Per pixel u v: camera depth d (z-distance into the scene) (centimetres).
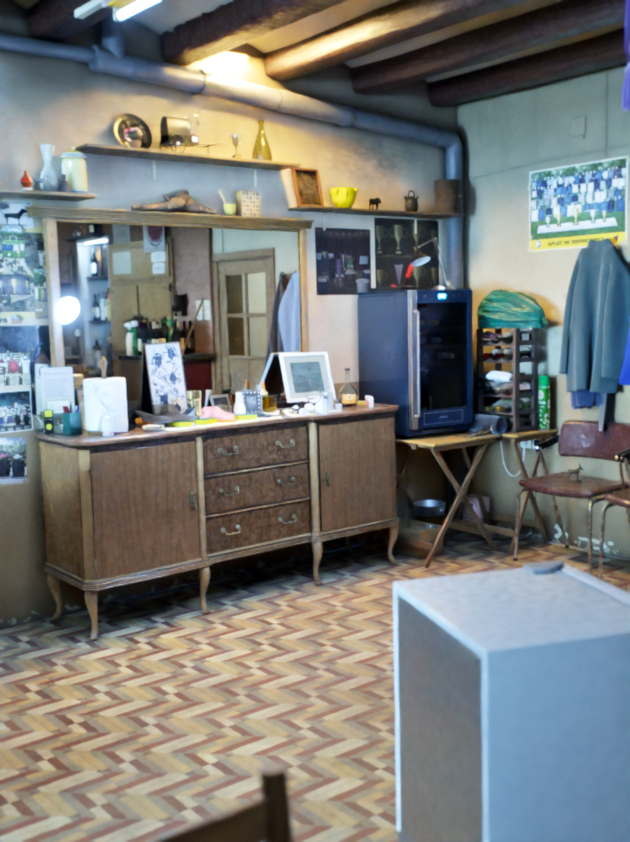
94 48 460.1
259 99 517.7
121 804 292.6
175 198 493.1
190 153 484.5
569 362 559.5
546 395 578.1
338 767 312.3
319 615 467.4
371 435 533.6
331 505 519.6
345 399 538.3
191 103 505.3
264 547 496.0
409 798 219.7
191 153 484.9
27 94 450.4
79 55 455.3
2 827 281.4
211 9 452.6
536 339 578.0
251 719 350.4
